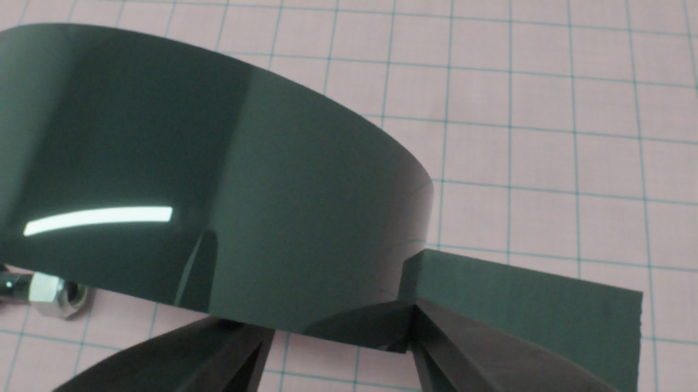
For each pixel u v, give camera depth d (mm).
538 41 246
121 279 74
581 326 201
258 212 84
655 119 228
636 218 214
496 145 229
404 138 233
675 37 242
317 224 90
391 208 106
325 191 92
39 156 79
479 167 226
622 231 212
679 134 225
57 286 198
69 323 215
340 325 92
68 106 82
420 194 119
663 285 204
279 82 90
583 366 196
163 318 213
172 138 82
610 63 239
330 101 95
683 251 208
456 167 227
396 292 109
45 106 82
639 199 216
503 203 220
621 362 195
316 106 93
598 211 216
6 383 208
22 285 203
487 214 219
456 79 242
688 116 228
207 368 84
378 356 203
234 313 79
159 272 76
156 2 270
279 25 259
